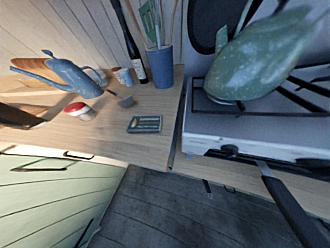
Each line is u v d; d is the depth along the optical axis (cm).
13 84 57.7
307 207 22.9
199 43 36.2
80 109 27.8
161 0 33.3
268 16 15.4
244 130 18.0
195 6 30.9
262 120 19.2
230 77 18.0
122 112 32.3
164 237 65.1
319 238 17.4
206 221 67.3
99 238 70.1
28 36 56.6
